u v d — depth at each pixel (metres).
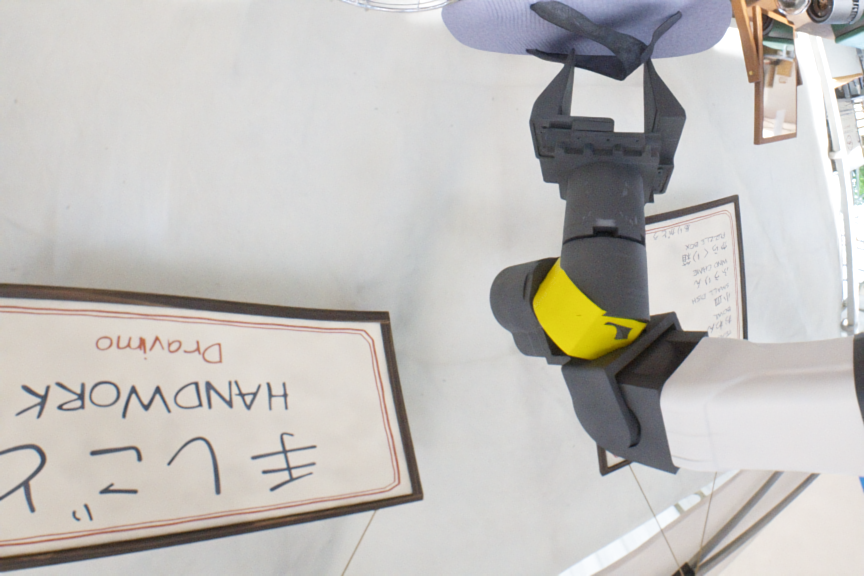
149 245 0.174
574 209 0.199
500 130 0.544
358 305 0.304
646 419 0.103
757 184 0.749
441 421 0.280
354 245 0.340
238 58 0.326
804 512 0.349
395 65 0.479
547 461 0.299
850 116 5.237
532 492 0.263
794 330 0.625
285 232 0.300
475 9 0.283
